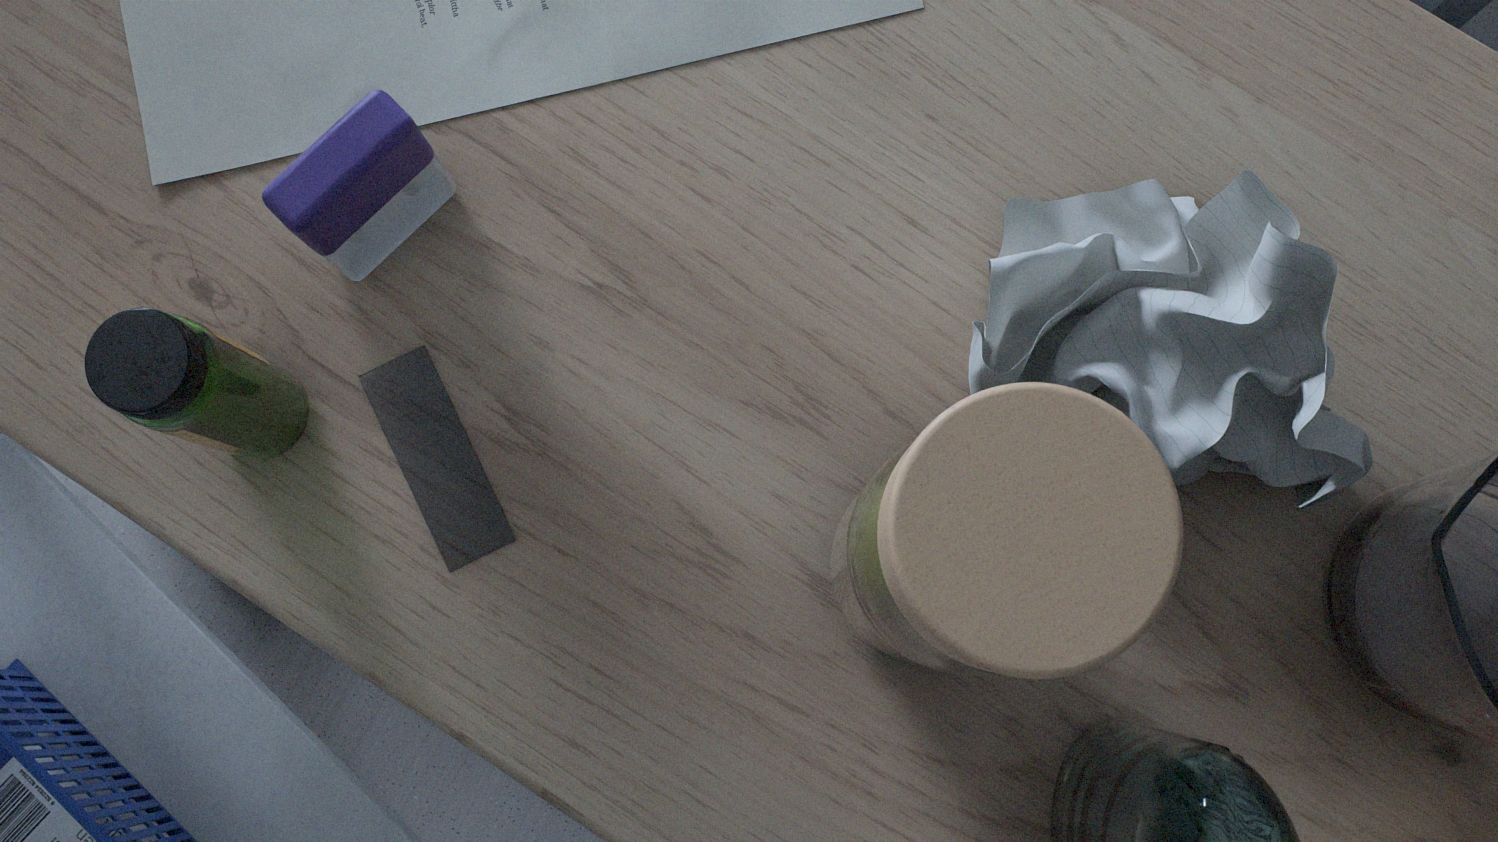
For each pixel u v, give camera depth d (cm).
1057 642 28.6
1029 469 29.1
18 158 50.6
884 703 47.8
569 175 50.4
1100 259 48.5
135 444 49.2
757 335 49.6
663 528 48.7
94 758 96.7
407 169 45.4
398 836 98.8
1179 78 50.7
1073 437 29.1
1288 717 47.7
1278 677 47.9
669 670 48.0
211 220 50.3
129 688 100.3
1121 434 29.1
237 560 48.6
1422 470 48.8
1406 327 49.5
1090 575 28.8
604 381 49.4
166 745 99.8
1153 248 48.2
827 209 50.2
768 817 47.3
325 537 48.7
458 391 49.4
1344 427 43.7
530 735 47.7
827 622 48.2
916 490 29.0
